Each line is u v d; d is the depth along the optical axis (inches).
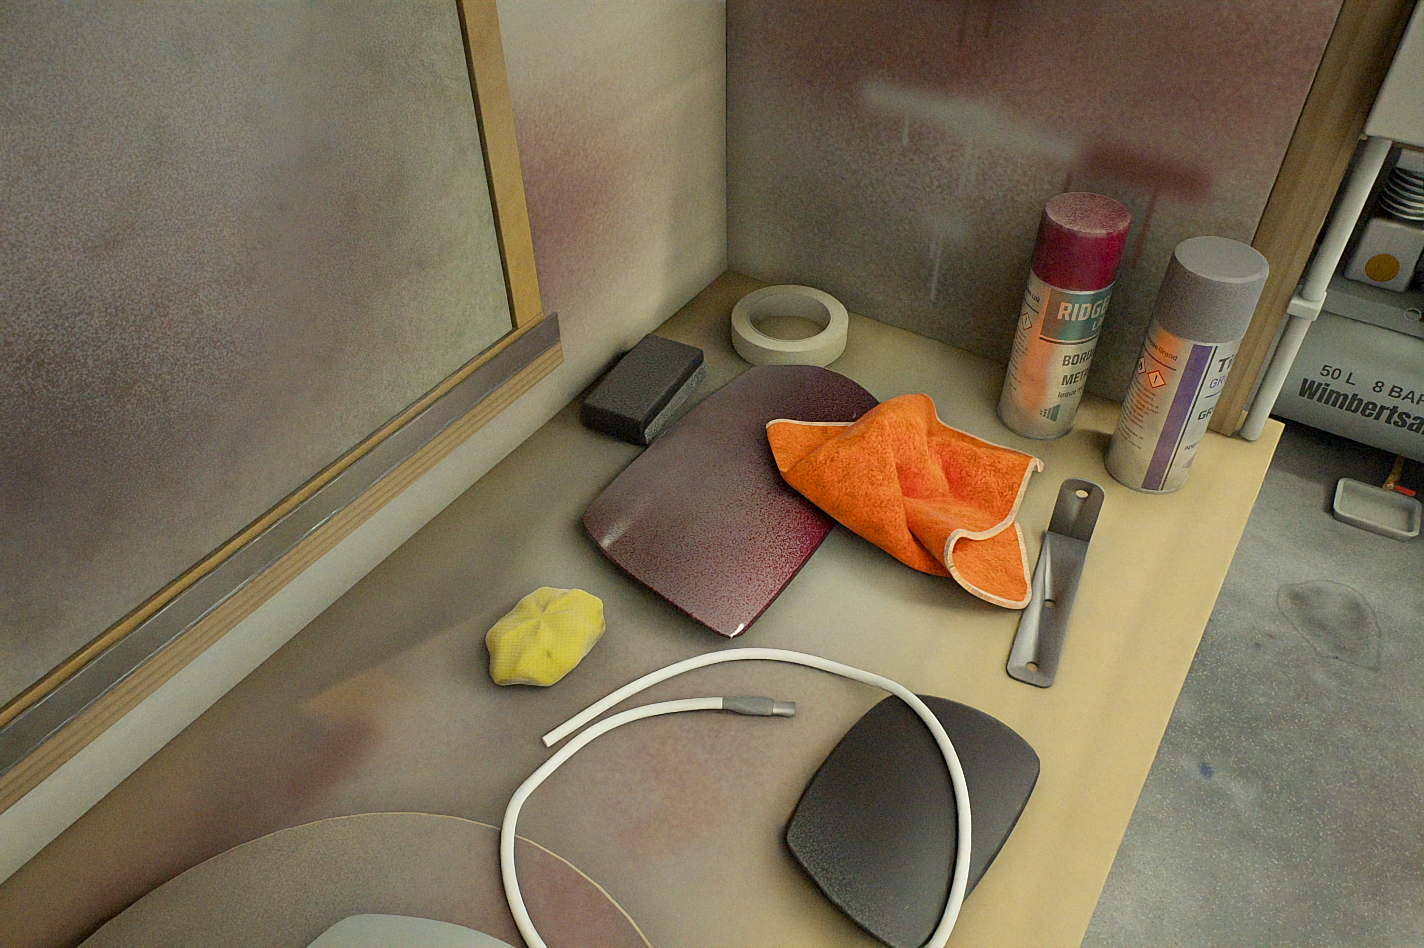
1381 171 78.71
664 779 25.99
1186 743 63.52
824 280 40.54
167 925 22.30
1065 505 31.02
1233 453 34.56
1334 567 73.76
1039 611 29.61
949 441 32.79
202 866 23.26
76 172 18.77
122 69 18.79
